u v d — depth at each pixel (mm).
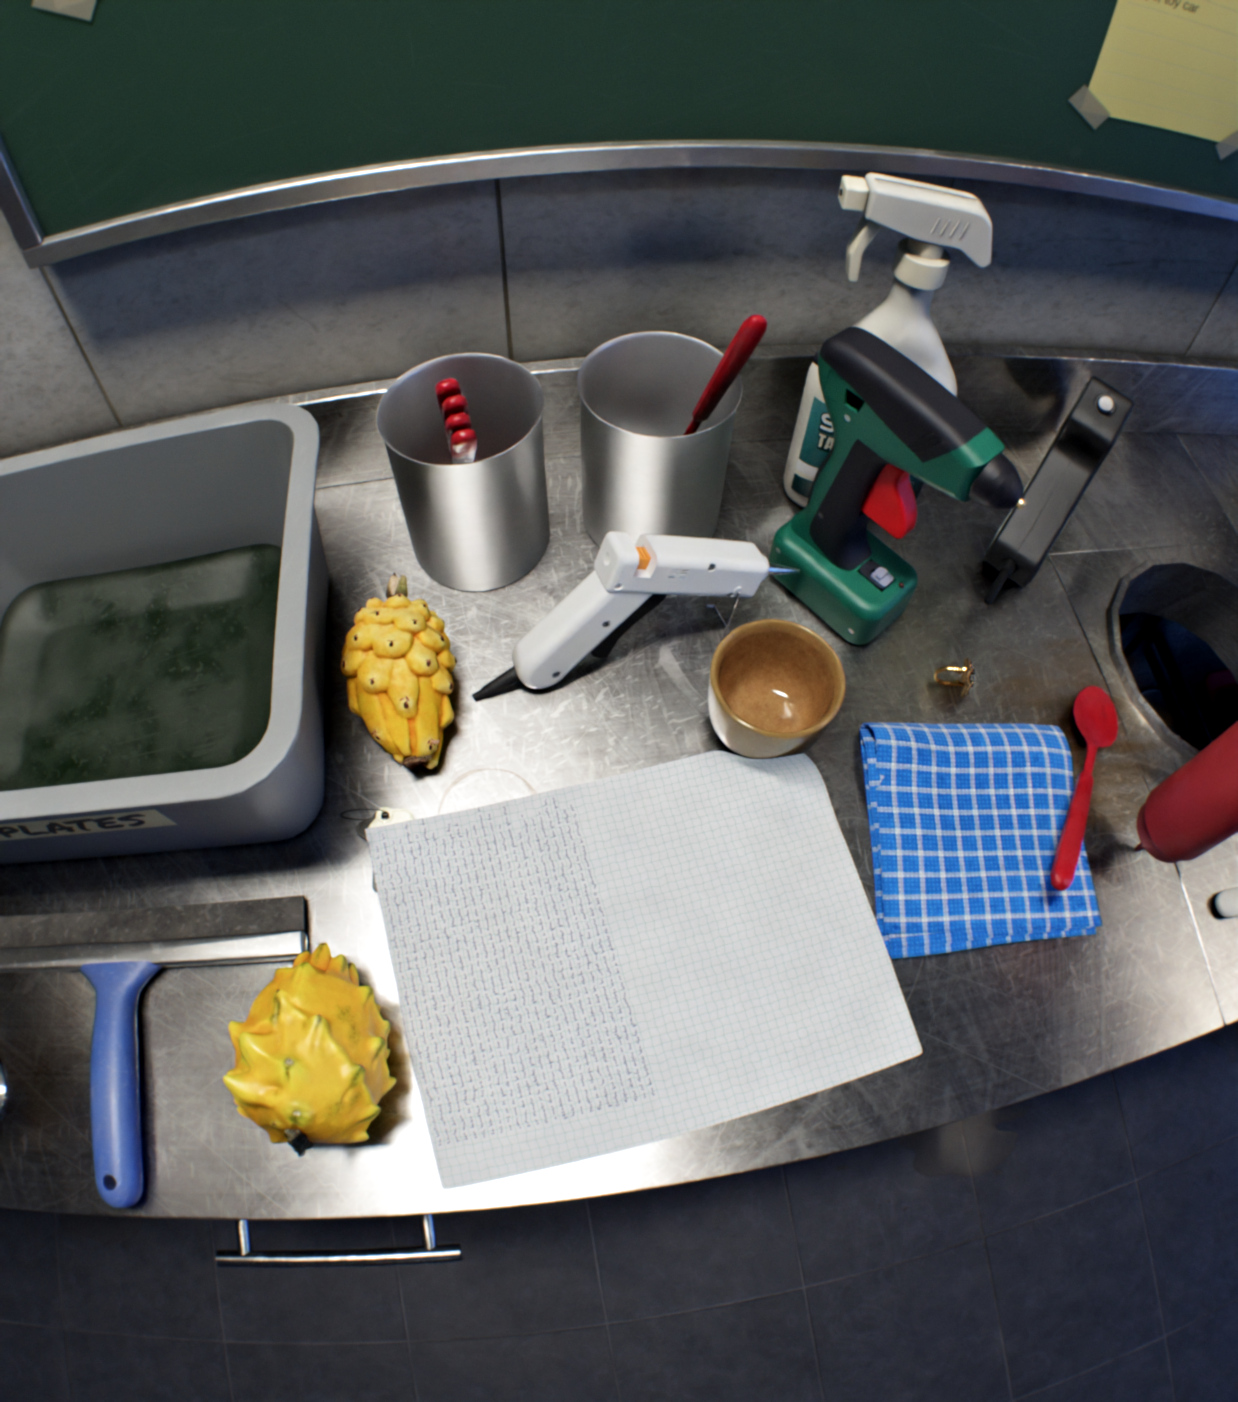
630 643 584
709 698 516
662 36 382
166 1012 451
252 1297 1038
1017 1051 455
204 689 534
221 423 506
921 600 610
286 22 337
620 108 419
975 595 614
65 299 460
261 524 580
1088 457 567
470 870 503
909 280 467
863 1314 1060
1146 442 714
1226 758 394
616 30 376
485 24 362
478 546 557
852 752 549
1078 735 559
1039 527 580
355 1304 1049
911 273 462
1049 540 577
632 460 525
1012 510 593
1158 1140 1174
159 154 383
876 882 505
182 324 504
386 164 425
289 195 422
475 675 569
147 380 536
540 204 484
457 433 451
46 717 520
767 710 553
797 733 484
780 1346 1038
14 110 330
